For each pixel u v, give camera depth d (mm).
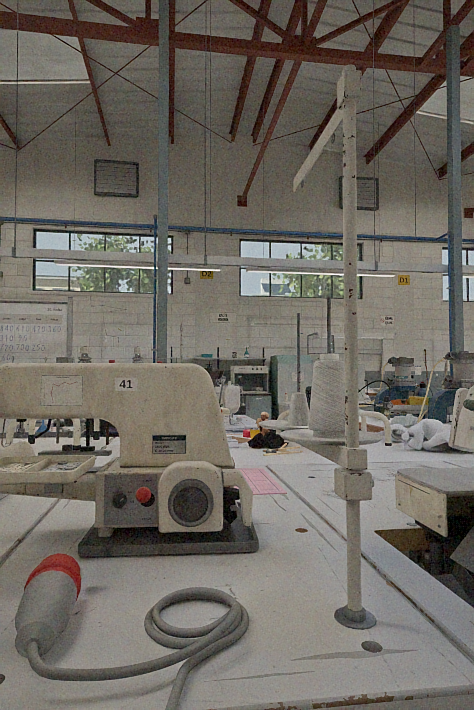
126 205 8026
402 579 632
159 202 3581
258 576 639
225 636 481
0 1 5078
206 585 611
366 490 521
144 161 8113
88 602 566
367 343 8547
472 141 7882
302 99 7244
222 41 4313
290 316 8364
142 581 623
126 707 388
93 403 788
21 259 7742
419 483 775
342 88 552
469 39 5736
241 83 6933
